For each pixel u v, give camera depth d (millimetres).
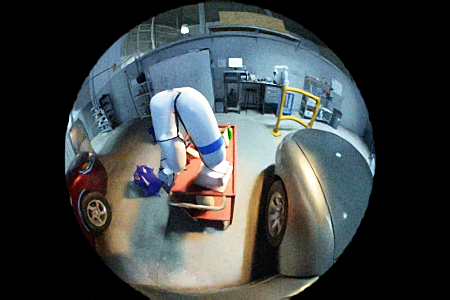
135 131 2973
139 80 2379
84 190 617
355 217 171
